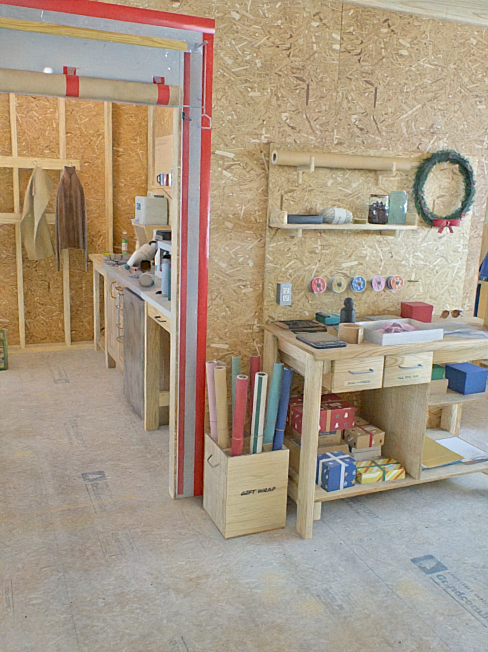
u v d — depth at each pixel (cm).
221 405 279.2
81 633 219.5
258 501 282.7
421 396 295.7
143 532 284.0
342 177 309.3
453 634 226.0
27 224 545.4
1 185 545.4
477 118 336.8
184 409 304.5
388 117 315.0
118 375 512.3
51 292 581.5
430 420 370.1
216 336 303.3
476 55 327.9
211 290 297.1
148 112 579.0
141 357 397.0
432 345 283.6
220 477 281.6
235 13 273.7
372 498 323.4
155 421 400.8
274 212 293.9
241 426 270.7
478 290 579.2
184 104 273.0
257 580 252.5
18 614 227.8
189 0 264.9
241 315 306.2
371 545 280.5
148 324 385.0
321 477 289.4
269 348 306.8
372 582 254.1
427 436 356.7
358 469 298.6
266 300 307.3
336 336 290.2
